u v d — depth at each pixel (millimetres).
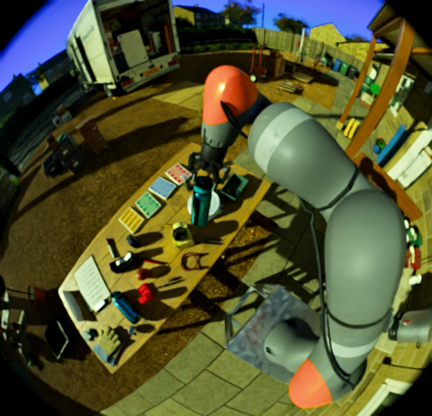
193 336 1108
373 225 103
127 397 631
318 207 241
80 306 576
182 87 3346
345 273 116
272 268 1374
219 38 7589
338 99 3290
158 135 2373
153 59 2870
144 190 924
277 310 570
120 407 496
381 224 96
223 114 311
